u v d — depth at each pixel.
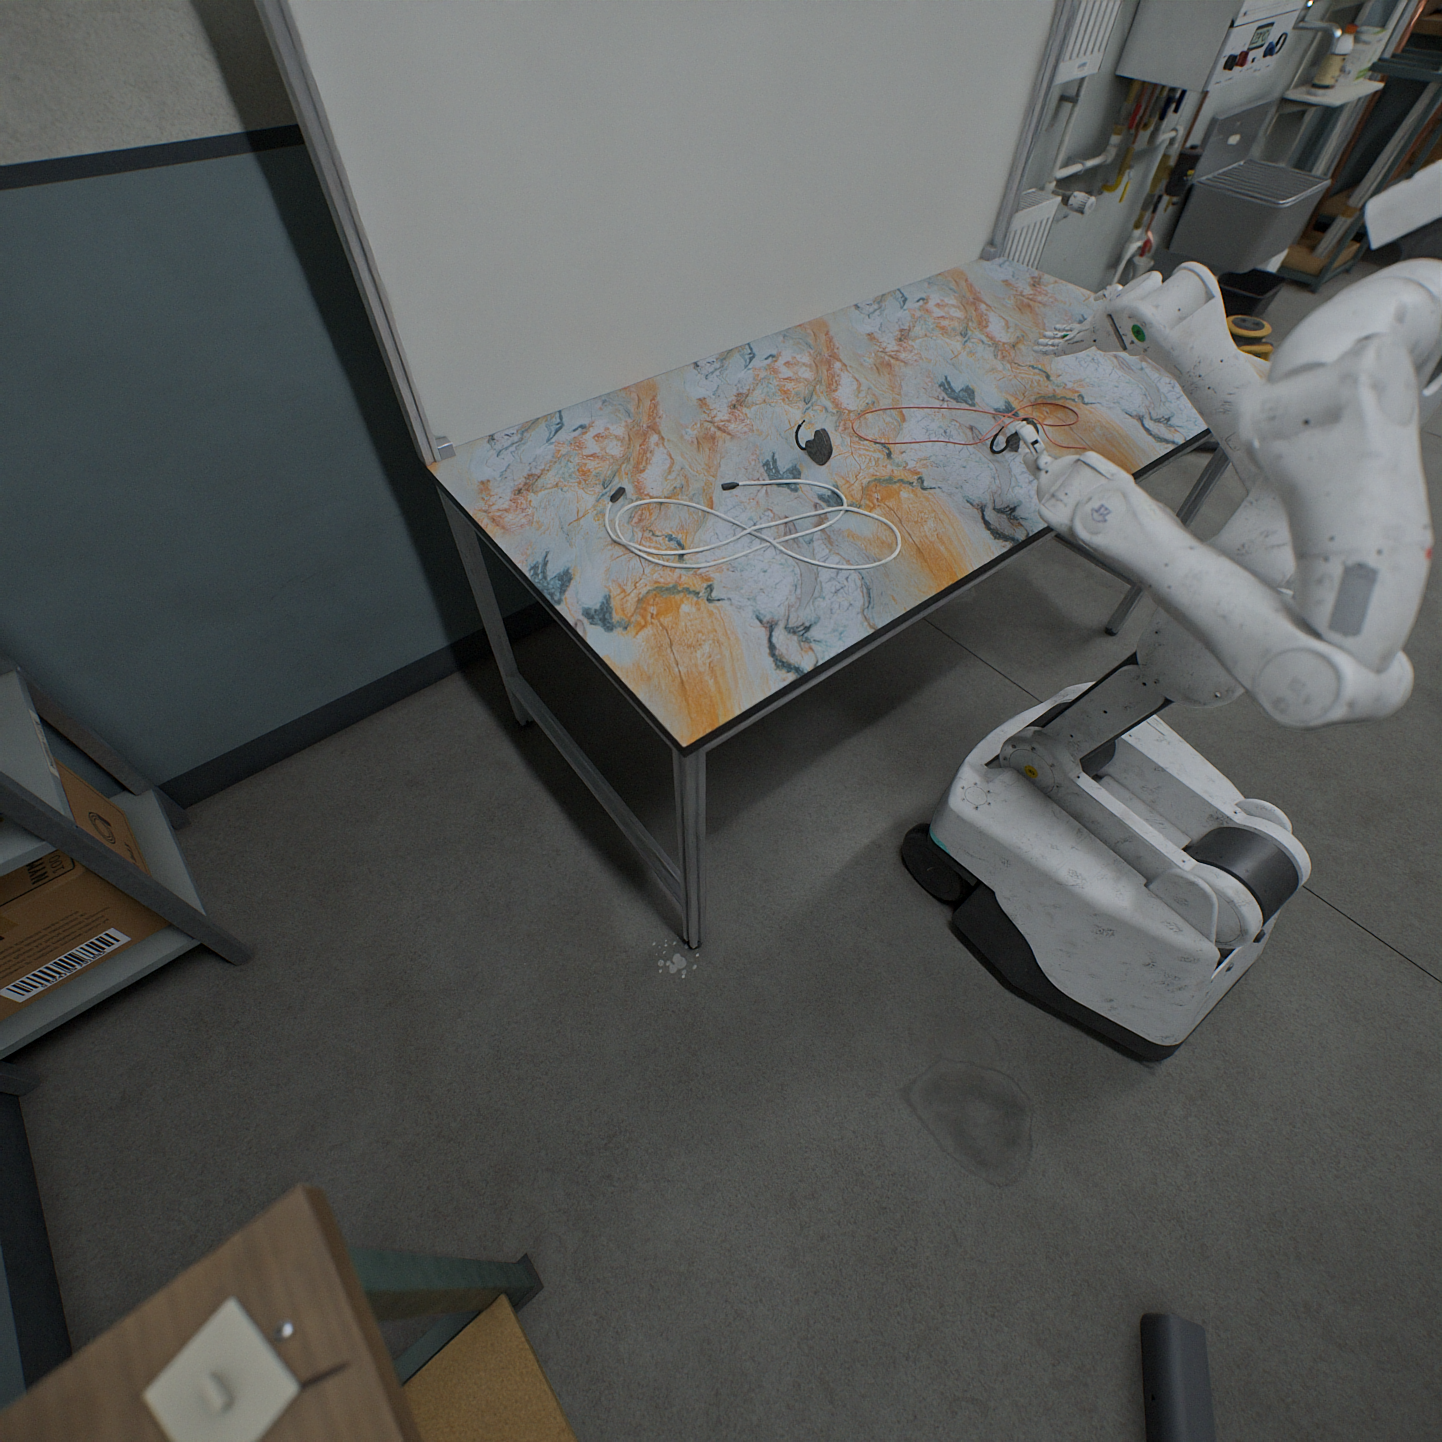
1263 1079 1.464
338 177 1.000
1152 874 1.310
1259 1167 1.372
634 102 1.194
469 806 1.813
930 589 1.152
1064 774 1.370
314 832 1.761
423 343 1.222
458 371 1.287
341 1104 1.403
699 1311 1.225
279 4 0.870
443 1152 1.357
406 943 1.597
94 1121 1.383
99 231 1.092
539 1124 1.387
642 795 1.842
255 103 1.114
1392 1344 1.226
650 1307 1.227
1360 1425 1.166
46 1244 1.264
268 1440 0.484
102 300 1.139
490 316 1.262
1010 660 2.156
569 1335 1.204
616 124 1.197
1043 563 2.432
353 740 1.931
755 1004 1.530
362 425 1.495
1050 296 1.828
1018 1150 1.377
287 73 0.908
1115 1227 1.309
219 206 1.157
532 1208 1.307
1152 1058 1.424
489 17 1.015
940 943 1.619
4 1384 1.058
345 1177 1.332
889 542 1.223
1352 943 1.642
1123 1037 1.428
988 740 1.567
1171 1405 1.121
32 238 1.056
